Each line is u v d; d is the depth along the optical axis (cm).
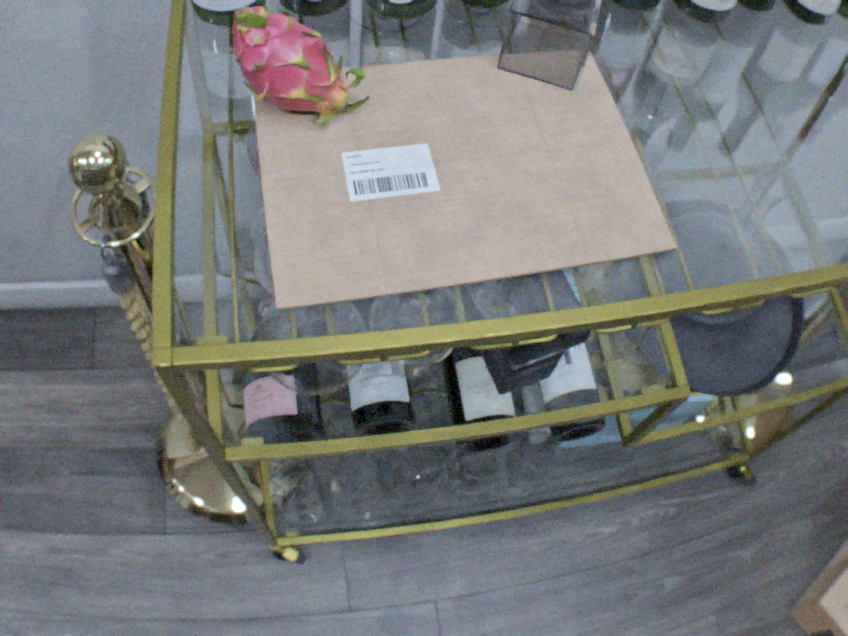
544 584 135.6
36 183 126.8
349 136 66.9
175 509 139.5
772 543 139.8
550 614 131.8
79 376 153.7
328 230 61.4
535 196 64.7
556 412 81.3
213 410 78.7
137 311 80.1
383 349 55.7
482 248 61.4
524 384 82.4
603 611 132.1
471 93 70.8
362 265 59.8
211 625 125.9
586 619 131.1
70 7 96.1
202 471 140.9
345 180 64.3
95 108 113.8
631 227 63.5
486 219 63.0
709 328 110.9
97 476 141.3
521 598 133.8
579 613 131.9
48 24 97.7
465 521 134.0
